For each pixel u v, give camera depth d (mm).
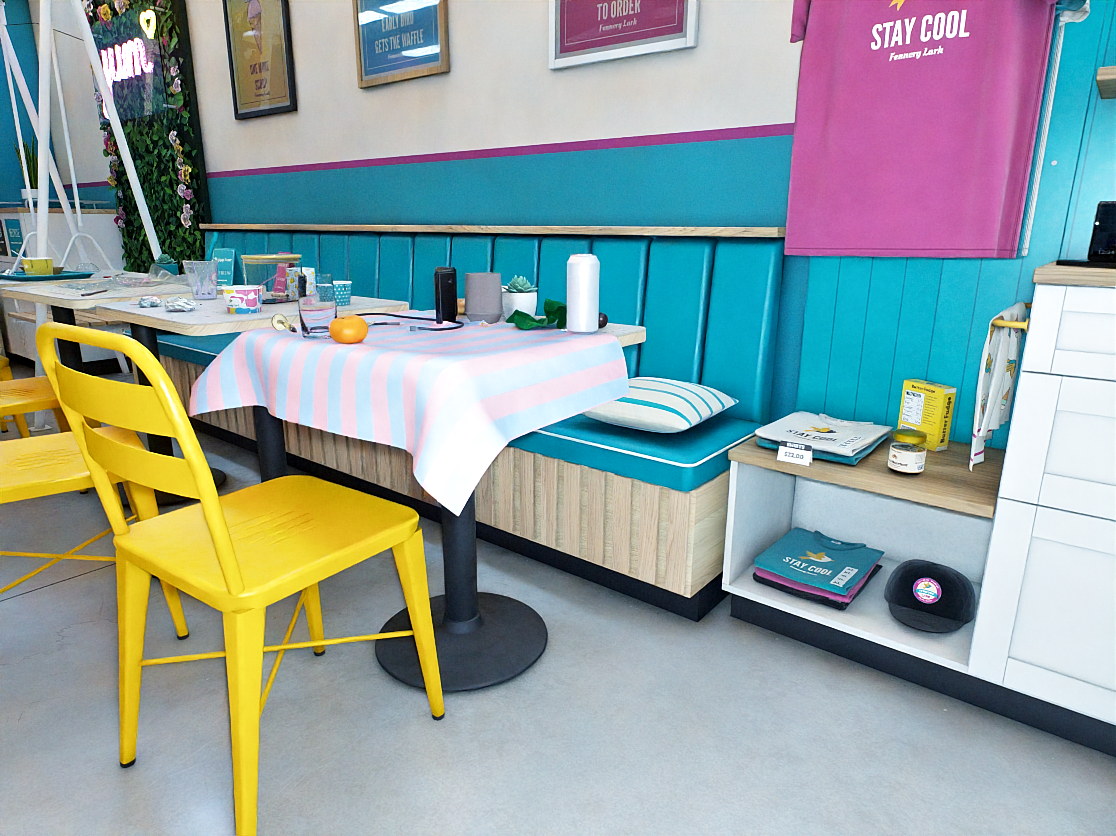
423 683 1495
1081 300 1173
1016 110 1282
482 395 1088
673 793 1234
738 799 1223
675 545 1687
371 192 2946
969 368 1668
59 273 2883
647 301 2096
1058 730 1377
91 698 1473
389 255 2809
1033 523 1282
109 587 1922
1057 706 1370
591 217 2284
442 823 1170
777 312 1903
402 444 1162
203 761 1302
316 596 1569
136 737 1290
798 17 1445
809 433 1670
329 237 3047
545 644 1642
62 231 4305
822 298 1848
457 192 2636
